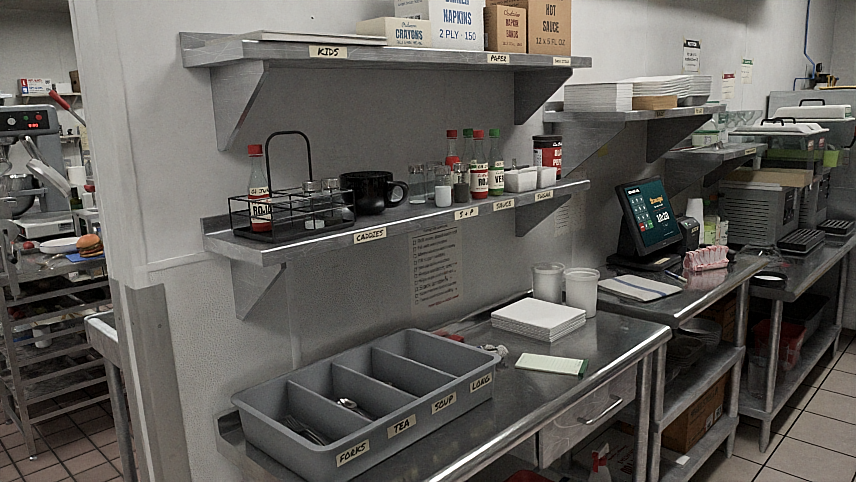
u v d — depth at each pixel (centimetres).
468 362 145.6
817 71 423.0
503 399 139.5
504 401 138.5
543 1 163.6
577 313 180.7
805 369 298.8
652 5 249.9
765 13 351.3
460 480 114.5
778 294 246.4
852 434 275.8
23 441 295.5
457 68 159.7
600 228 241.4
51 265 279.0
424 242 170.7
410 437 121.1
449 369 150.2
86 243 288.7
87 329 192.0
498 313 183.2
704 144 283.2
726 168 303.6
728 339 281.8
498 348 160.3
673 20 265.5
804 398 310.8
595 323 184.1
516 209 198.9
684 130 249.0
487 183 155.4
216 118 122.3
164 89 115.0
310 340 147.0
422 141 165.5
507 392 142.7
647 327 179.3
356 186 135.1
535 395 140.8
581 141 201.4
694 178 268.4
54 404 333.2
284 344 141.8
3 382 307.9
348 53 116.0
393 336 155.7
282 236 114.2
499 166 158.1
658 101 194.2
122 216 113.2
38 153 334.2
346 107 146.0
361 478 111.6
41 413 323.4
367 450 112.2
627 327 179.9
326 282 148.2
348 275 152.9
